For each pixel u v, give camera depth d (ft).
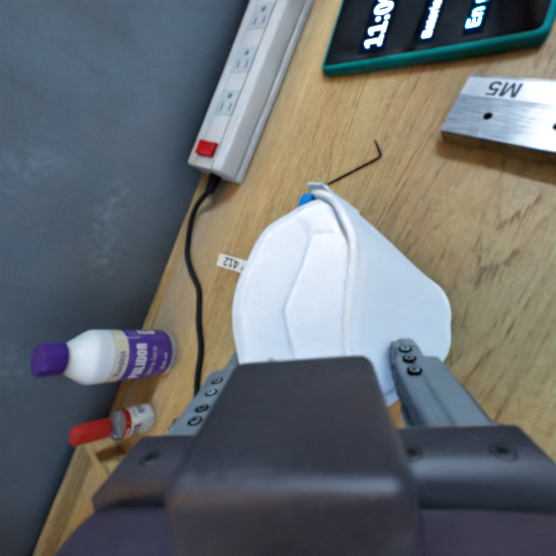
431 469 0.201
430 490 0.187
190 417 0.350
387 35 0.823
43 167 0.843
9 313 0.896
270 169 1.022
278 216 0.966
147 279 1.199
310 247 0.502
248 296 0.452
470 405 0.305
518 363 0.582
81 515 1.198
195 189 1.227
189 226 1.158
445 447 0.217
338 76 0.939
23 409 1.015
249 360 0.449
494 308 0.618
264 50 0.971
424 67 0.792
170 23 0.960
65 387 1.095
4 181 0.794
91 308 1.070
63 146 0.860
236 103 1.004
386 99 0.835
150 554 0.170
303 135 0.971
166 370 1.073
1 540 1.113
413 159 0.764
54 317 0.990
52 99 0.810
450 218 0.693
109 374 0.906
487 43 0.684
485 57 0.715
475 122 0.651
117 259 1.082
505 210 0.638
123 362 0.928
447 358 0.646
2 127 0.759
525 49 0.674
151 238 1.154
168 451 0.253
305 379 0.196
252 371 0.217
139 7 0.887
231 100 1.016
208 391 0.400
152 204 1.113
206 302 1.071
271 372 0.211
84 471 1.208
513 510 0.176
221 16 1.074
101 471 1.059
